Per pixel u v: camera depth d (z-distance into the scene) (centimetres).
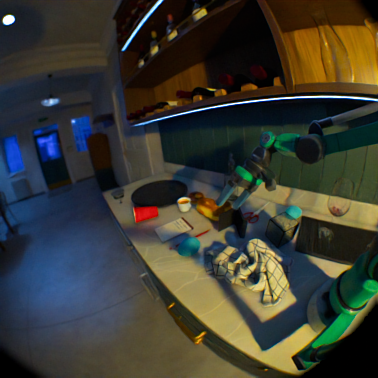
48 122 349.6
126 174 247.8
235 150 65.2
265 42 34.5
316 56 21.1
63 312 53.4
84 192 338.1
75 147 427.9
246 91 29.7
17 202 295.1
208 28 33.3
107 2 83.3
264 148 25.2
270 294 17.3
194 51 51.2
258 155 26.2
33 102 269.4
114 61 166.6
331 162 28.2
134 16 52.9
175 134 101.1
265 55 37.4
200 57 57.8
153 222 57.7
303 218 35.3
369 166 13.6
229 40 40.3
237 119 59.4
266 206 51.2
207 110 61.6
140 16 51.0
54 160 383.2
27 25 56.5
